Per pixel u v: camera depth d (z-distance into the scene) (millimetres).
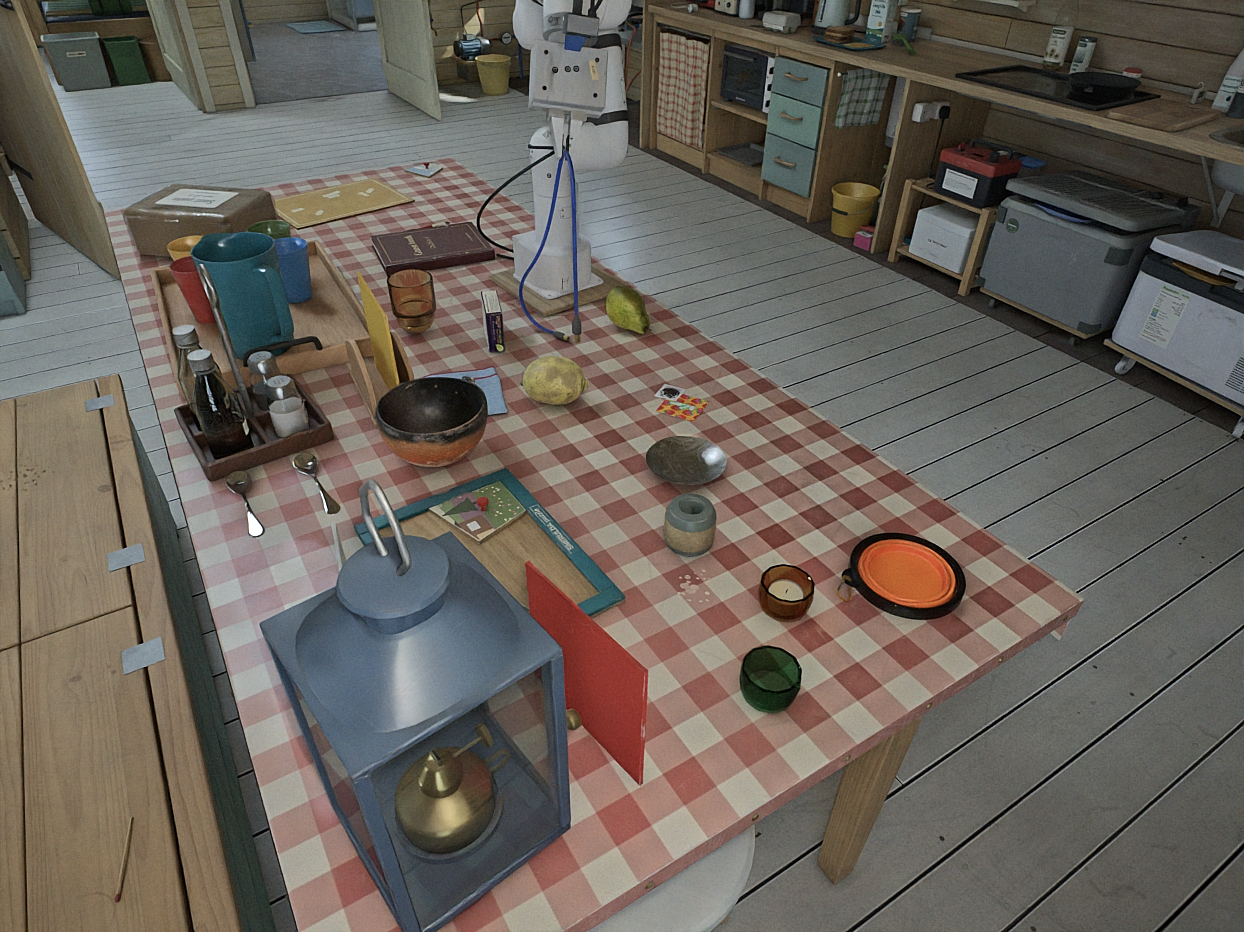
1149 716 1654
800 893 1360
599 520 992
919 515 1009
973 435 2458
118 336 2876
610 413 1183
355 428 1142
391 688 483
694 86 4292
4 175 3522
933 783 1527
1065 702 1679
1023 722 1638
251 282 1197
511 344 1345
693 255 3537
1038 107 2711
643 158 4667
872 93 3508
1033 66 3172
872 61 3224
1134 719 1648
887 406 2581
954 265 3251
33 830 972
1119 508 2190
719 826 681
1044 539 2084
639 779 703
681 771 721
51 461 1557
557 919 619
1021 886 1375
